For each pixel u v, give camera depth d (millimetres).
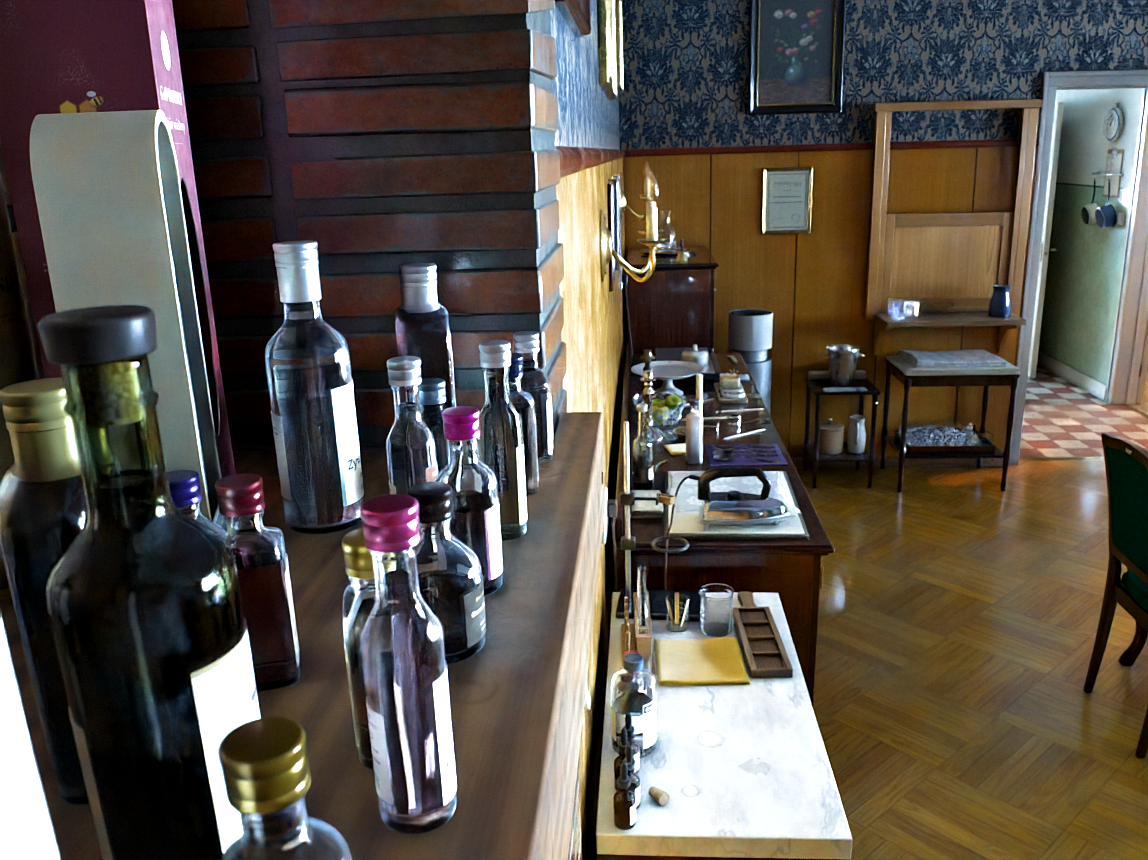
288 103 729
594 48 2461
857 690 3281
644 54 5018
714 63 5004
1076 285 7212
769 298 5328
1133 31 4793
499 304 761
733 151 5100
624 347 4980
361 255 763
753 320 5051
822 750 1643
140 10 557
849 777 2827
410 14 700
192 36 721
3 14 542
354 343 782
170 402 521
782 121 5063
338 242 758
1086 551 4307
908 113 5000
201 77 728
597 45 2634
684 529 2388
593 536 715
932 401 5426
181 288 570
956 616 3765
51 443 343
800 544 2305
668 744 1677
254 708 296
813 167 5103
